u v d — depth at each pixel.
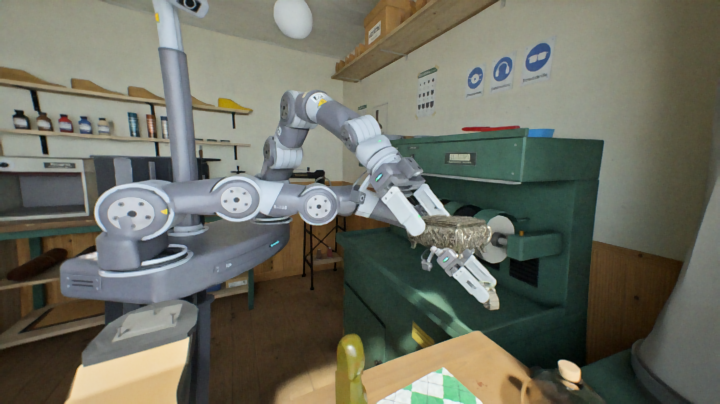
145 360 0.267
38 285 2.401
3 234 1.956
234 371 1.919
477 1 1.462
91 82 2.338
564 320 1.088
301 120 0.732
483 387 0.628
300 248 3.328
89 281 0.609
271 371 1.907
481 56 1.557
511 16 1.407
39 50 2.335
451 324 0.974
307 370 1.910
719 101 0.622
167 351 0.274
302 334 2.263
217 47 2.763
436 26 1.711
